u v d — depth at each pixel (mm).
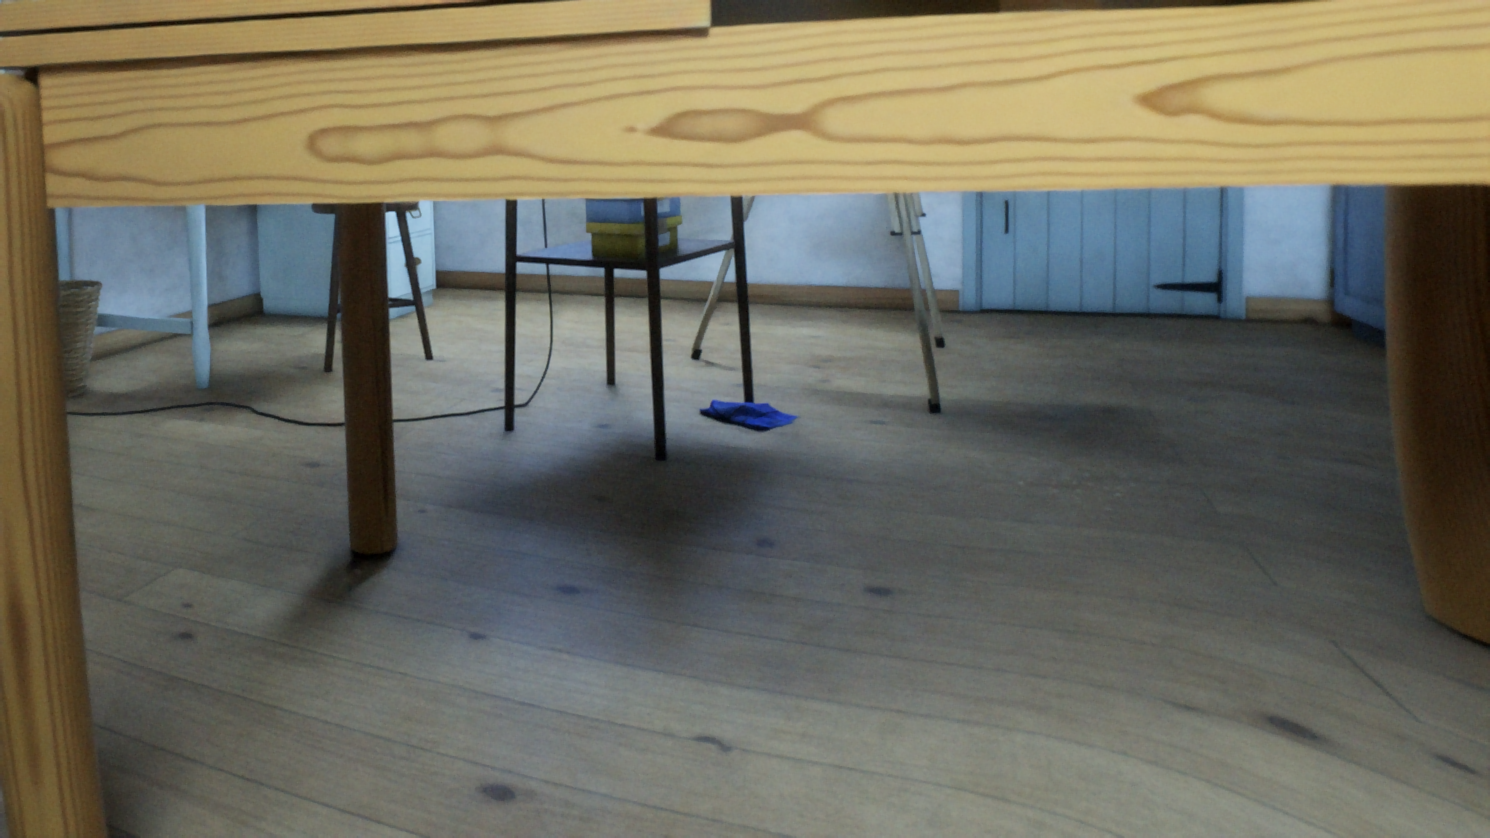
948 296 3269
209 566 1513
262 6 653
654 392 1924
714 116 598
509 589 1407
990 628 1215
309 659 1232
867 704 1073
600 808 928
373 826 913
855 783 935
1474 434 1190
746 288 2259
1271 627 1193
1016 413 2113
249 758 1026
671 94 603
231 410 2378
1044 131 557
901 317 3202
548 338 3061
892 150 577
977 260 3231
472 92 632
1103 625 1195
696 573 1435
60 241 2792
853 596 1336
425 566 1490
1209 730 1000
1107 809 886
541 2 643
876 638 1218
